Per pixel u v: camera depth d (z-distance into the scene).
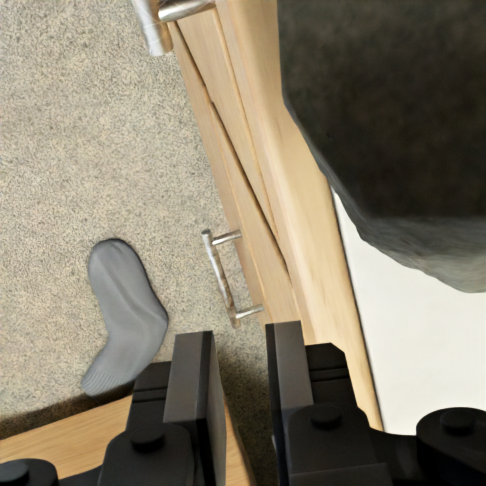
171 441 0.141
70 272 1.331
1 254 1.286
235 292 1.429
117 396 1.458
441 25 0.188
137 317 1.382
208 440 0.150
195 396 0.155
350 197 0.197
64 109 1.197
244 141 0.546
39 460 0.139
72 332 1.388
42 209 1.265
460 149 0.184
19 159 1.217
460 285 0.236
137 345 1.415
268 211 0.554
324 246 0.297
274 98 0.264
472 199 0.182
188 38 0.743
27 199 1.251
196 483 0.142
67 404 1.460
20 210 1.257
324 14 0.203
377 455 0.132
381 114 0.194
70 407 1.465
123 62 1.184
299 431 0.140
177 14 0.357
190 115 1.249
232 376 1.520
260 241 0.701
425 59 0.189
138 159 1.263
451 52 0.187
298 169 0.279
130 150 1.253
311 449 0.135
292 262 0.310
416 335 0.330
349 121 0.198
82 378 1.436
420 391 0.346
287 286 0.590
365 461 0.131
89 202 1.279
